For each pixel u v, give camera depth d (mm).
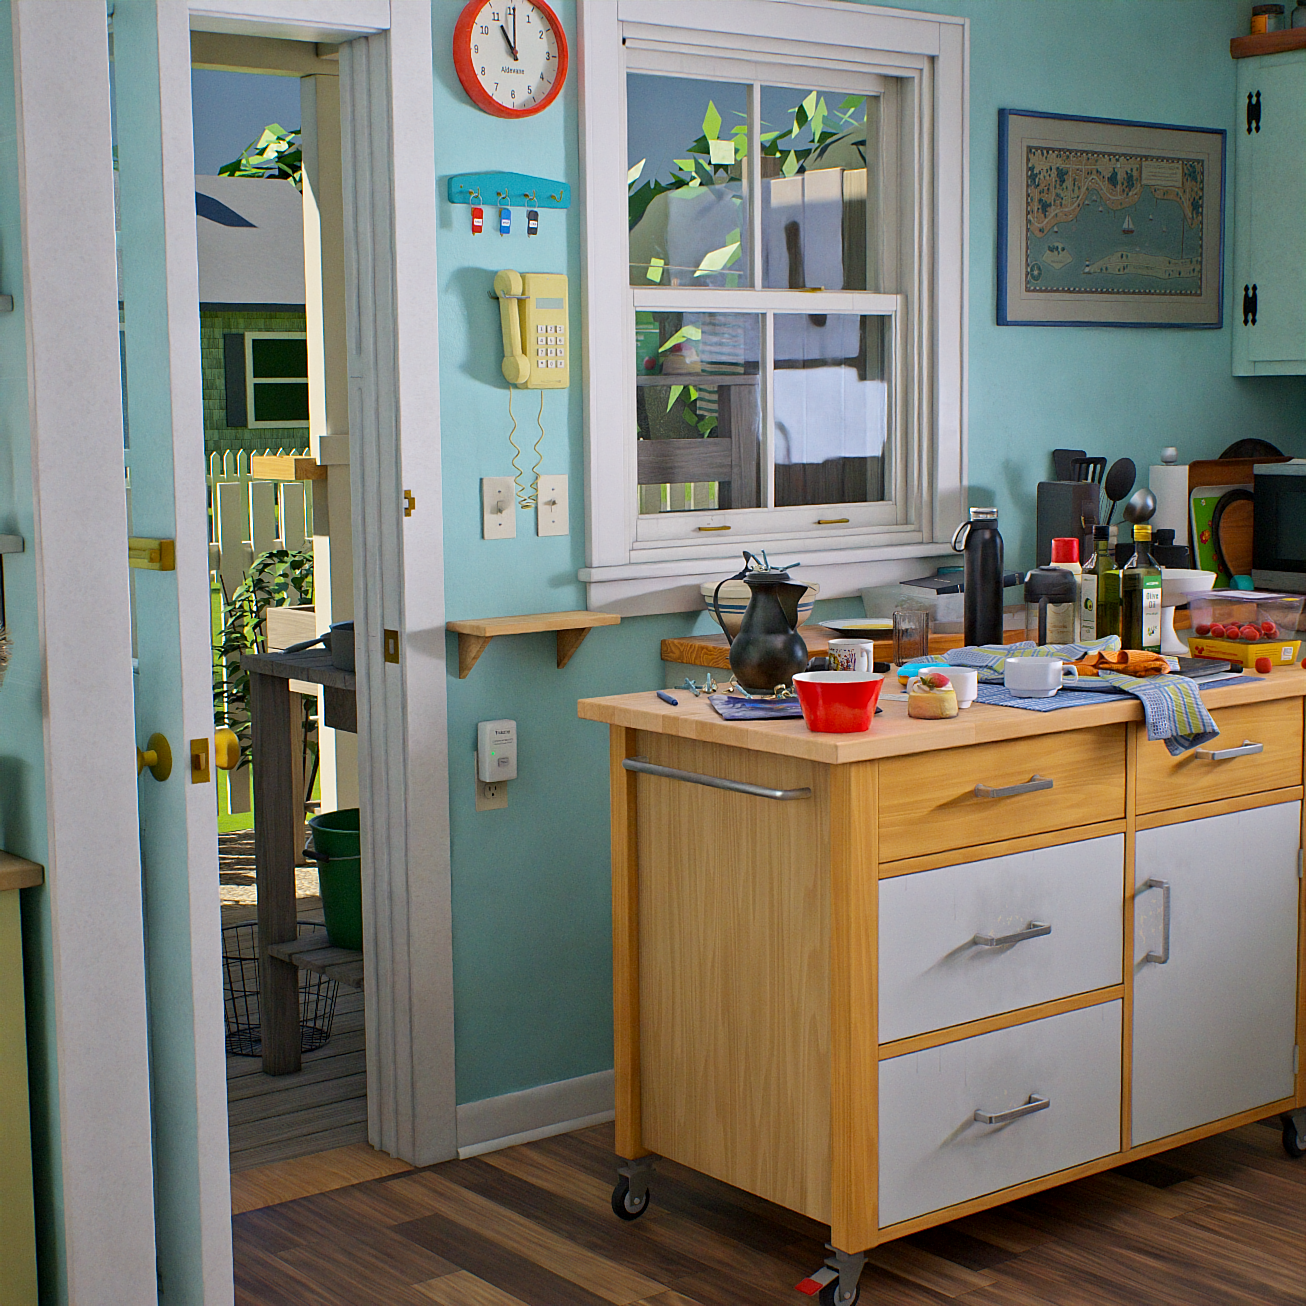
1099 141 5042
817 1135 3510
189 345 2769
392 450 4018
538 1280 3630
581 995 4378
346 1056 4870
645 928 3817
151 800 2888
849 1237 3436
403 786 4088
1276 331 5294
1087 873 3701
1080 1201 3953
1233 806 3918
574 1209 3943
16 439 2661
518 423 4173
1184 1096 3907
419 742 4082
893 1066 3464
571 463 4254
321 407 6182
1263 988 4018
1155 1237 3782
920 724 3465
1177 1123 3901
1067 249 5009
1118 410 5184
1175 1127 3899
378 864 4175
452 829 4161
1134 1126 3831
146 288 2782
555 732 4285
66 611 2646
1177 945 3860
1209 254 5308
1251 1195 3972
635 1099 3862
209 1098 2875
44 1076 2753
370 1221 3898
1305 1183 4028
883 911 3422
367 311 4046
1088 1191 4001
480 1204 3973
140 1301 2782
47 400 2609
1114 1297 3536
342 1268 3690
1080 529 4730
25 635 2688
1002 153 4860
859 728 3390
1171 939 3848
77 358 2627
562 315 4161
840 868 3384
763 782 3542
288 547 7458
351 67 4014
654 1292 3577
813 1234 3814
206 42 5860
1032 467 5025
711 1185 4054
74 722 2664
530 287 4113
